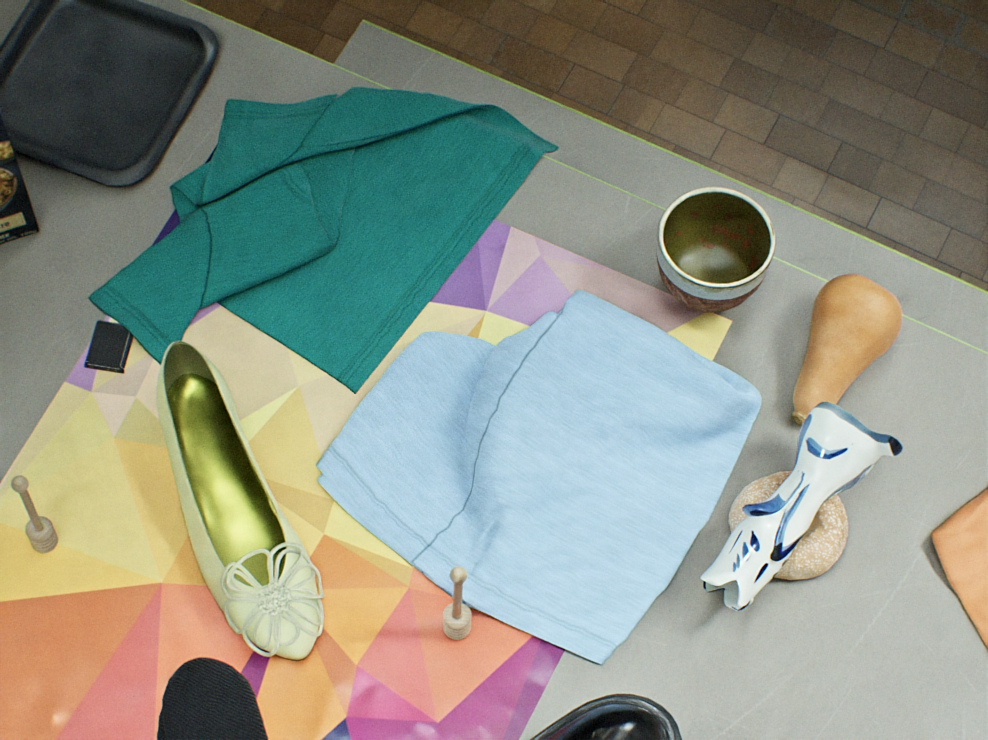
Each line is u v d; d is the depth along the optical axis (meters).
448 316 1.705
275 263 1.704
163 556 1.619
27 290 1.709
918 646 1.603
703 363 1.683
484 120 1.790
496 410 1.614
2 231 1.707
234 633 1.596
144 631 1.595
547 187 1.755
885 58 2.966
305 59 1.801
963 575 1.620
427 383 1.661
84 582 1.610
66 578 1.611
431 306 1.708
